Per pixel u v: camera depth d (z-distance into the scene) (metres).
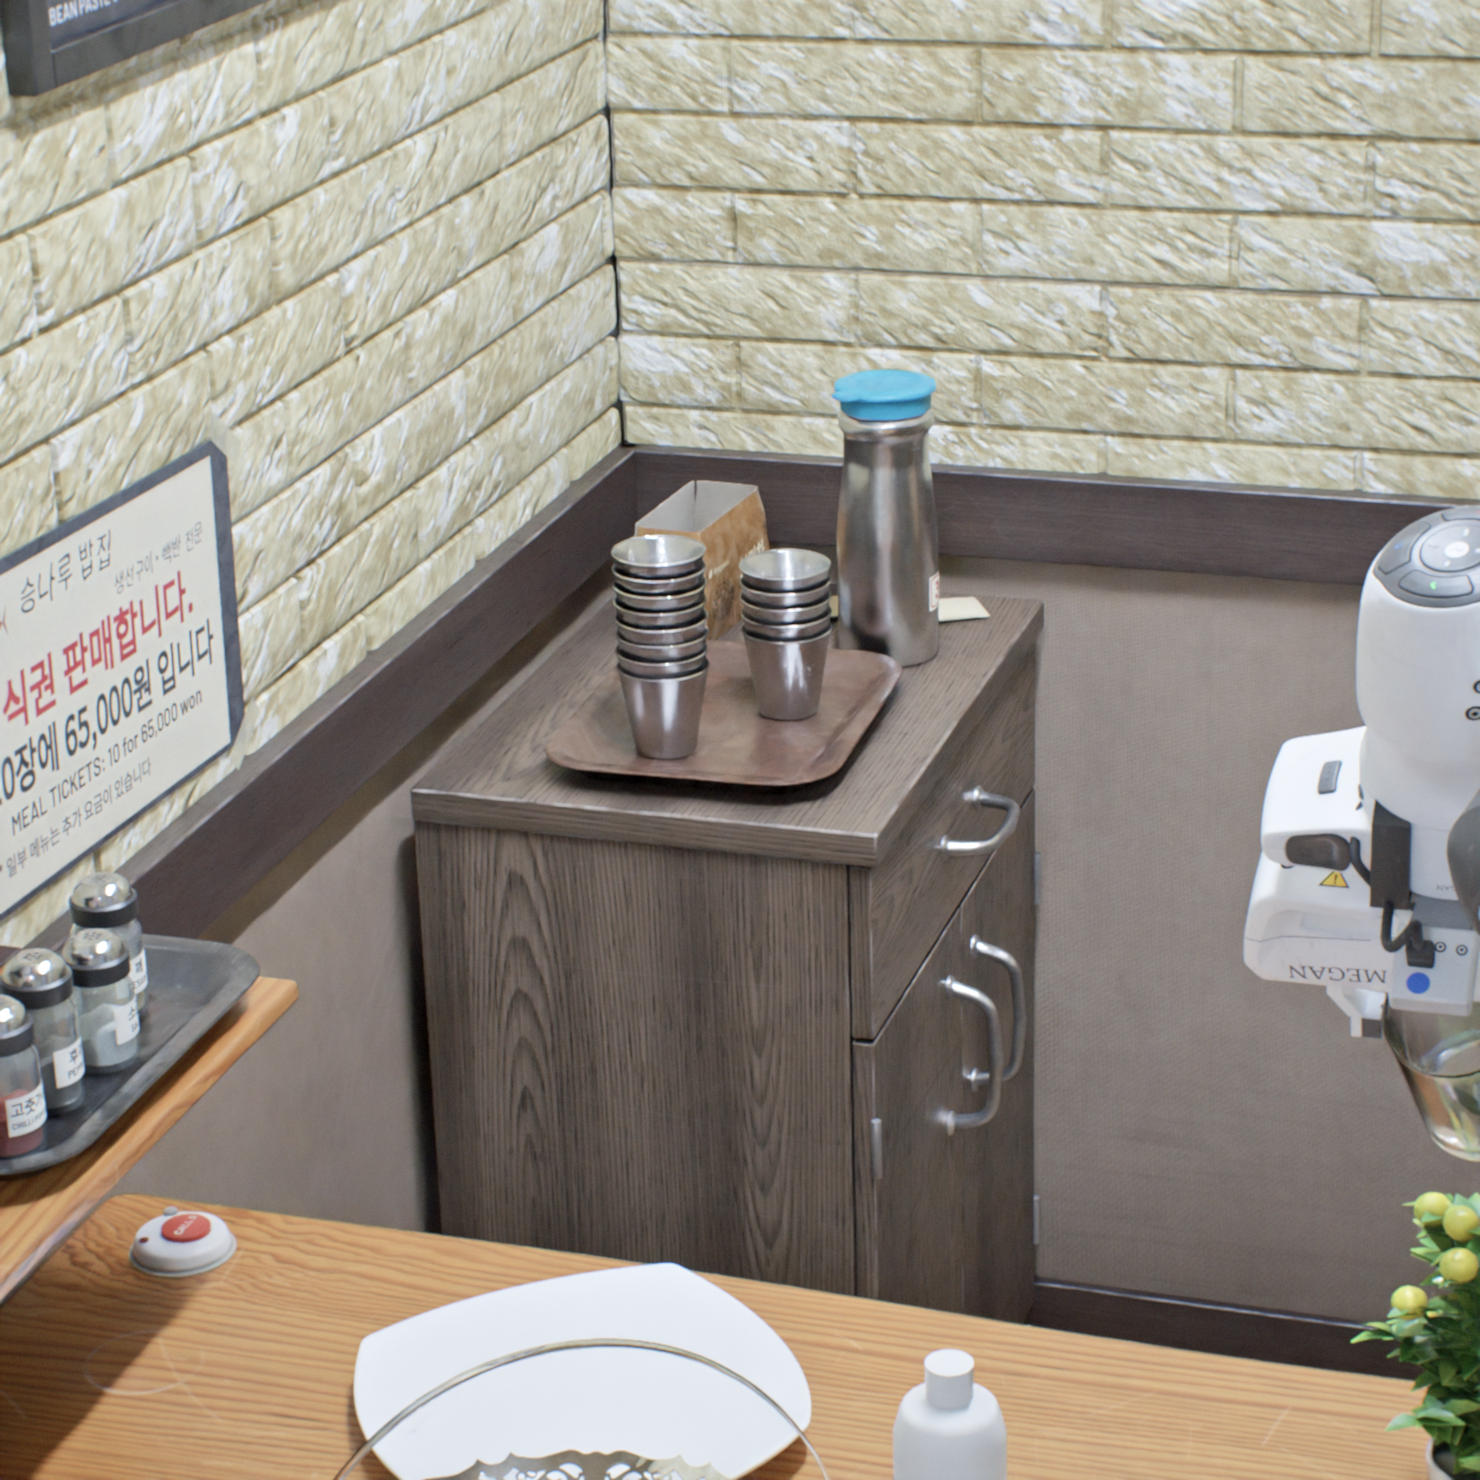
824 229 3.105
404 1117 2.881
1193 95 2.961
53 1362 2.118
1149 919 3.253
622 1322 2.121
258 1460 2.013
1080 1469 1.981
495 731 2.873
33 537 2.208
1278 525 3.055
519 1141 2.858
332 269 2.618
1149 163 2.994
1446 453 3.014
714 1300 2.122
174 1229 2.226
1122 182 3.007
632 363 3.209
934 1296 2.996
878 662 2.937
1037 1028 3.330
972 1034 3.045
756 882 2.703
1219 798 3.187
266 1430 2.042
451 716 2.901
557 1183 2.861
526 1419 2.029
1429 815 1.561
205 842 2.435
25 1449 2.030
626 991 2.774
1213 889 3.222
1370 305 2.983
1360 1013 1.720
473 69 2.825
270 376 2.515
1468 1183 3.251
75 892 2.058
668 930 2.742
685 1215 2.835
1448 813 1.557
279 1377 2.095
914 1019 2.842
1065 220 3.035
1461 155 2.912
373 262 2.672
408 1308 2.164
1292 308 3.002
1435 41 2.884
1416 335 2.978
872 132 3.060
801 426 3.181
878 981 2.722
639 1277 2.147
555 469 3.085
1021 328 3.083
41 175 2.177
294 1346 2.127
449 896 2.793
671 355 3.194
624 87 3.114
